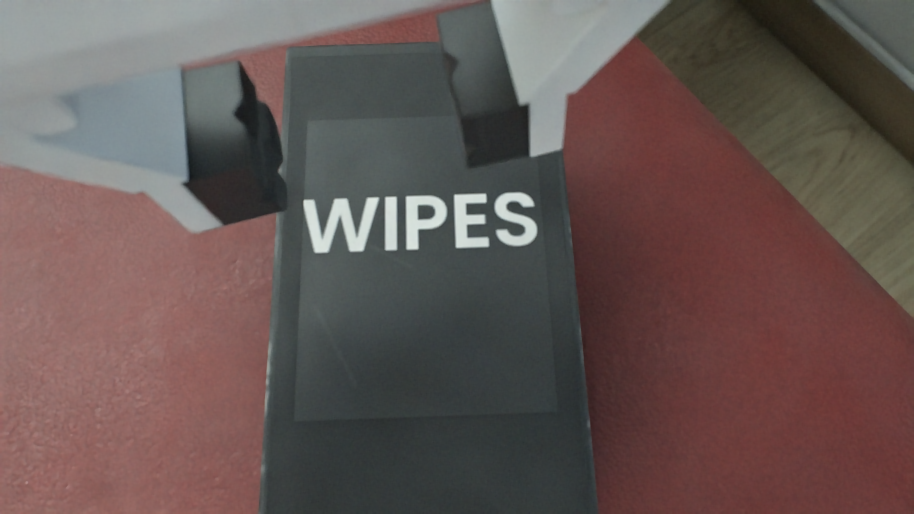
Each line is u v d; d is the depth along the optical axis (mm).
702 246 218
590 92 239
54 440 203
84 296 216
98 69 58
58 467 200
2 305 217
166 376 207
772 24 989
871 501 192
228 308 213
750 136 949
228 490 196
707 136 240
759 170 243
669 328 208
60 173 84
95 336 212
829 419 200
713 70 984
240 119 98
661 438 197
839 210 910
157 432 202
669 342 207
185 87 98
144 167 87
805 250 223
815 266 221
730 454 196
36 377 209
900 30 839
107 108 86
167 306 214
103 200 226
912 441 198
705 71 984
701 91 974
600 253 217
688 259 217
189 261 218
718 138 242
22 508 198
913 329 222
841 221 905
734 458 195
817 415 200
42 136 77
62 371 209
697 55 993
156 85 94
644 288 213
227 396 204
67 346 211
